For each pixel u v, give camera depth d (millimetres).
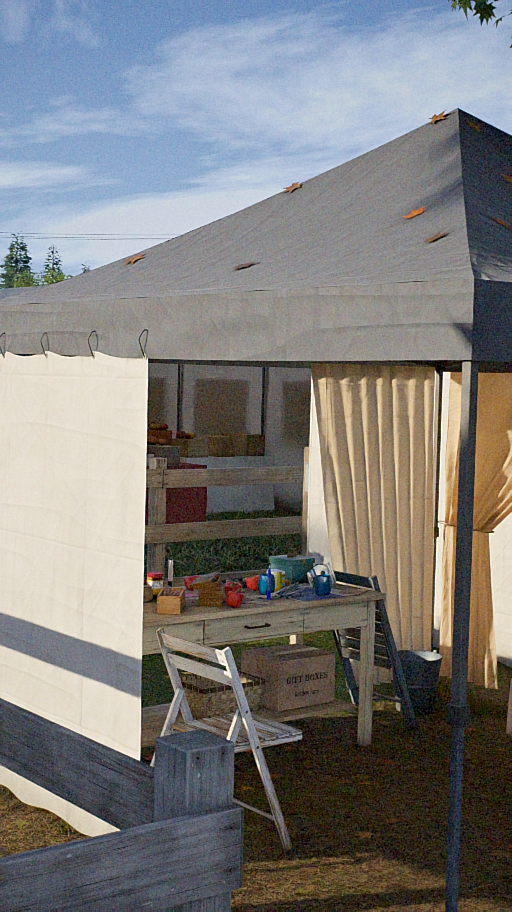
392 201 4841
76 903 1994
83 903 2002
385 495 7364
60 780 2673
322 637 9041
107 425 4804
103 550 4865
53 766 2695
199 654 4840
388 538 7393
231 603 5851
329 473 7069
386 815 5384
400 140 5479
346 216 4965
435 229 4202
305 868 4774
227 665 4688
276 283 4257
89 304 4903
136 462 4678
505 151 5284
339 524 7118
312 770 5981
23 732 2796
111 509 4801
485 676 7441
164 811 2193
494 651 7427
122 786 2485
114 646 4806
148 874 2074
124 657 4743
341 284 3847
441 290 3477
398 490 7436
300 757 6181
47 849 1970
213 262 5095
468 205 4327
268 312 4055
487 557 7452
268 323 4065
